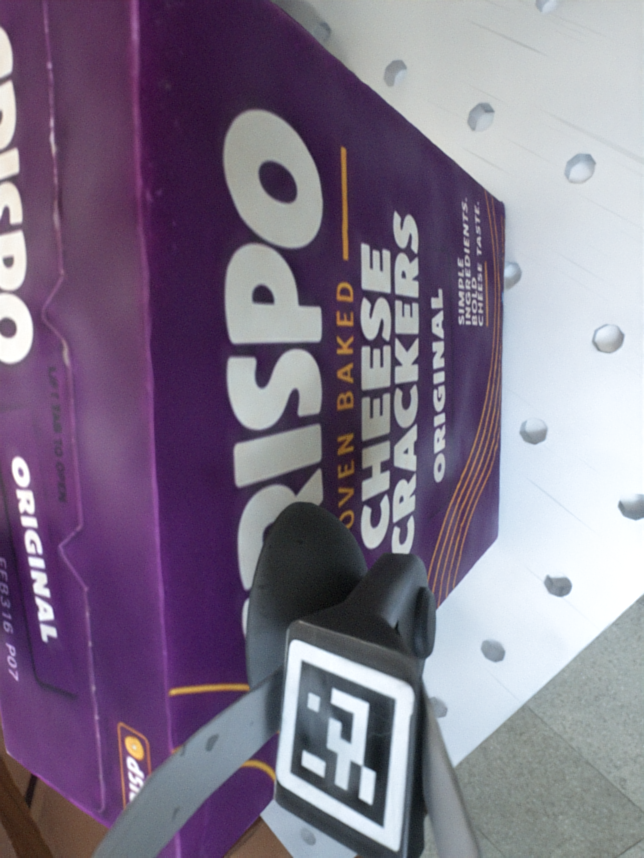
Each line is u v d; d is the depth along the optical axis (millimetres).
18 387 104
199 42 86
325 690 67
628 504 253
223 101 91
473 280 206
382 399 147
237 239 97
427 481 178
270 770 115
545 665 271
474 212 207
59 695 111
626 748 962
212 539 97
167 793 56
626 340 235
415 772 59
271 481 110
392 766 60
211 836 101
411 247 156
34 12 87
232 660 102
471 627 289
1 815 567
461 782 1144
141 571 91
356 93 128
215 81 90
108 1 79
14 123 94
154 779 54
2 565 117
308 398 118
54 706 112
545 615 268
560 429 254
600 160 232
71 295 93
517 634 276
